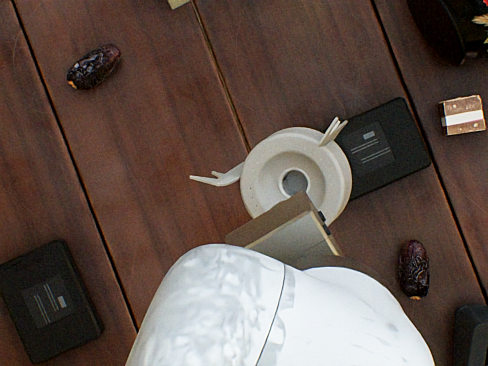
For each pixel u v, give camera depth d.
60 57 0.914
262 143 0.693
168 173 0.913
